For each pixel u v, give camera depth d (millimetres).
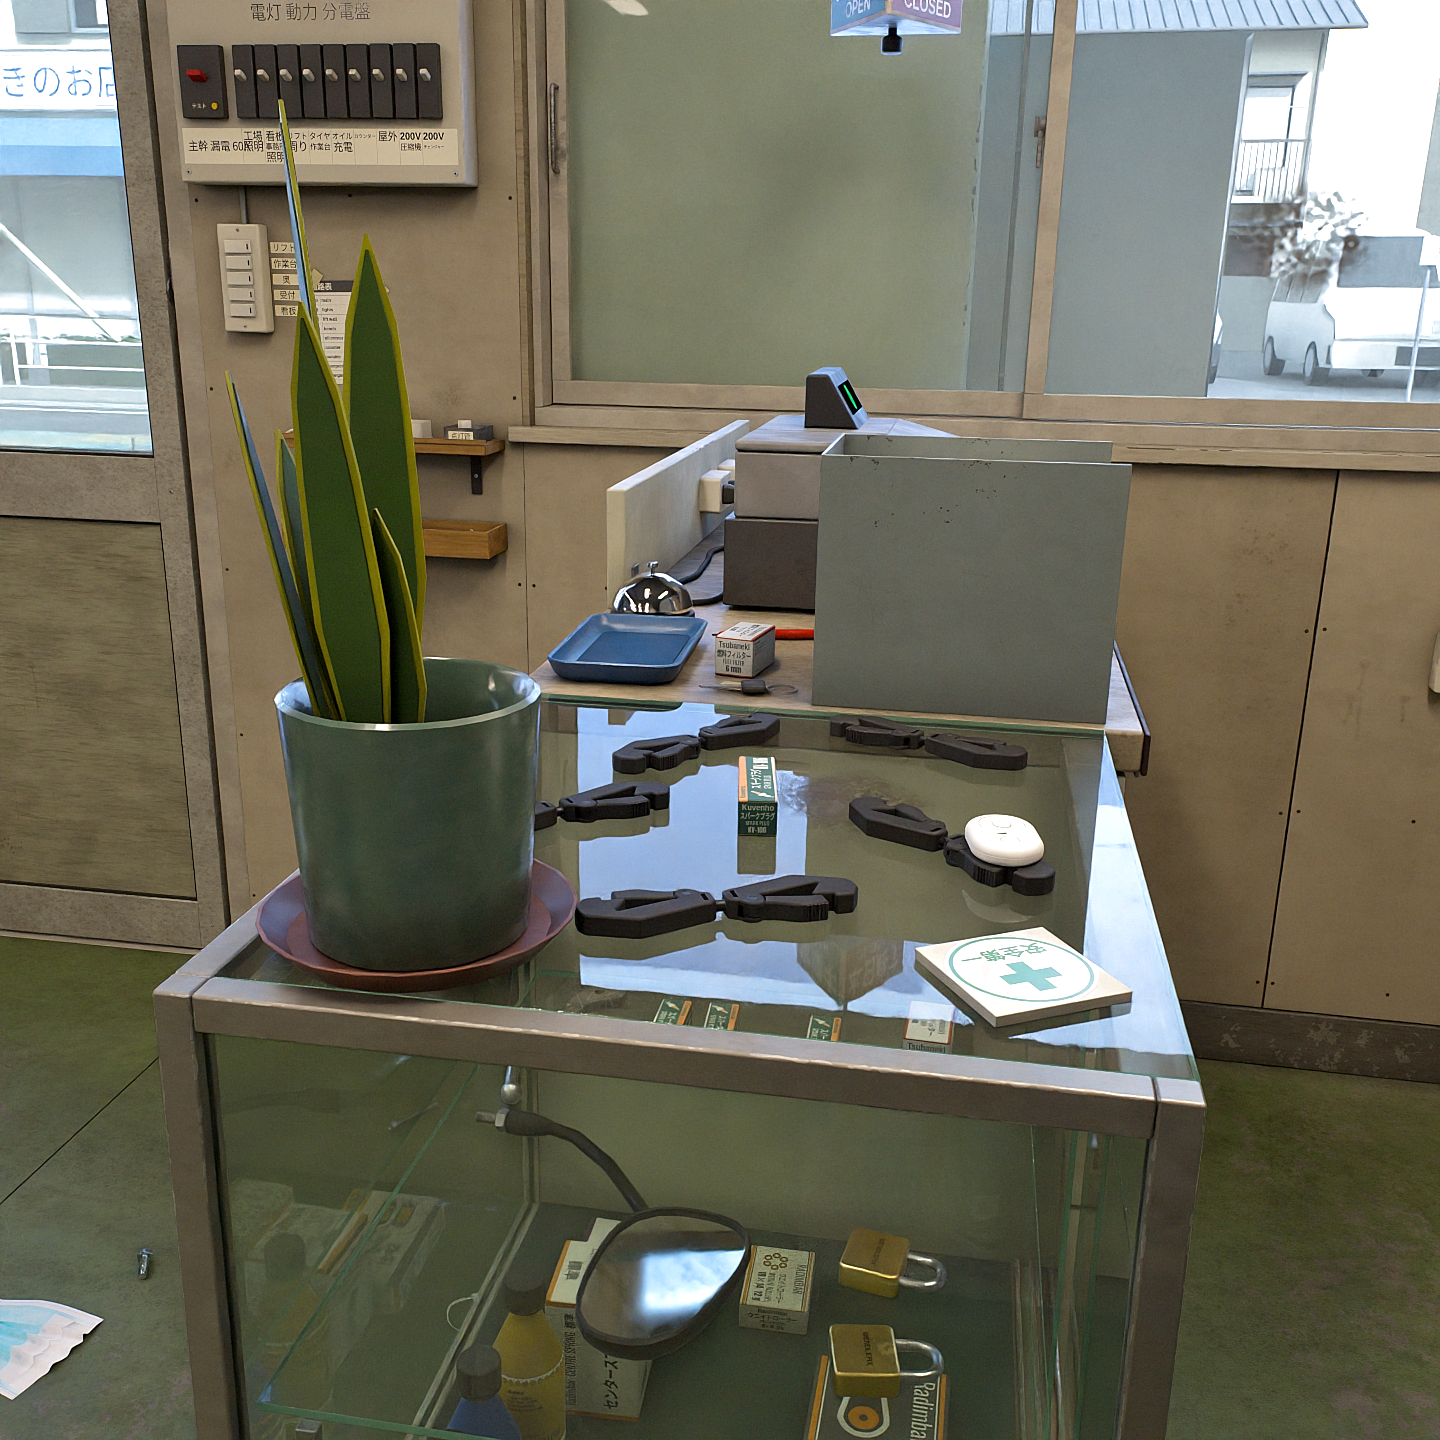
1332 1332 1778
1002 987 680
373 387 711
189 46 2158
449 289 2268
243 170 2212
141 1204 1986
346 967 696
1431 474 2084
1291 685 2204
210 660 2537
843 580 1123
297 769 674
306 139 2181
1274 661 2199
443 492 2366
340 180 2189
